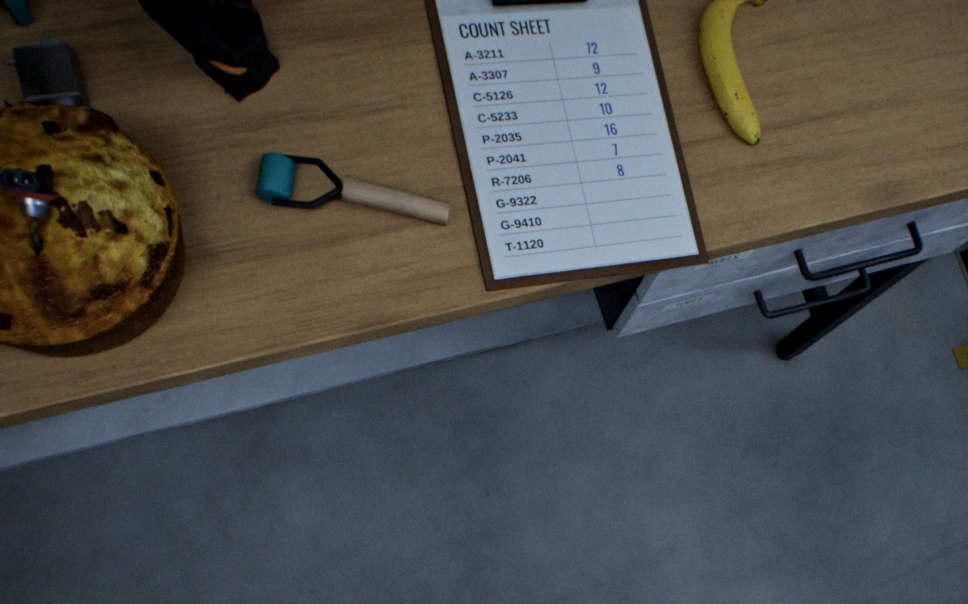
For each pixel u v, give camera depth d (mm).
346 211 812
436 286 819
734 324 1875
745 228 897
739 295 1138
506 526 1704
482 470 1711
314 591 1611
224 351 770
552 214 849
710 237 887
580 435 1764
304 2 836
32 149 656
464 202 838
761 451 1841
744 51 930
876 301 1957
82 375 742
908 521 1888
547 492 1731
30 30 778
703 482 1803
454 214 834
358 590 1627
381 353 1476
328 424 1663
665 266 867
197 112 798
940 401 1951
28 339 671
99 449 1572
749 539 1805
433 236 826
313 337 788
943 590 1879
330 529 1634
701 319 1860
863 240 1072
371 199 791
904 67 970
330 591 1617
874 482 1885
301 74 824
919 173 952
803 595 1810
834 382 1903
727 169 904
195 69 804
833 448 1878
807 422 1874
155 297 705
